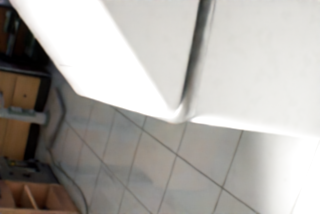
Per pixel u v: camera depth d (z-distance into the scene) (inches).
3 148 119.11
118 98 25.33
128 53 20.61
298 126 28.55
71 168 98.05
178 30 21.95
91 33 21.18
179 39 22.05
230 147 53.39
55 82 118.51
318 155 41.57
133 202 71.51
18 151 121.91
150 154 69.34
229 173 52.70
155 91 21.70
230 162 52.90
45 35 27.98
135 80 21.42
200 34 22.49
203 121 24.26
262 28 25.42
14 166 101.02
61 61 29.54
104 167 83.08
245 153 50.90
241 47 24.58
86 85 28.89
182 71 22.39
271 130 27.46
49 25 25.61
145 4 20.67
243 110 25.26
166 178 64.33
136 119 75.14
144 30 20.82
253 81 25.46
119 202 75.70
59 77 116.09
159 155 67.02
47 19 25.05
